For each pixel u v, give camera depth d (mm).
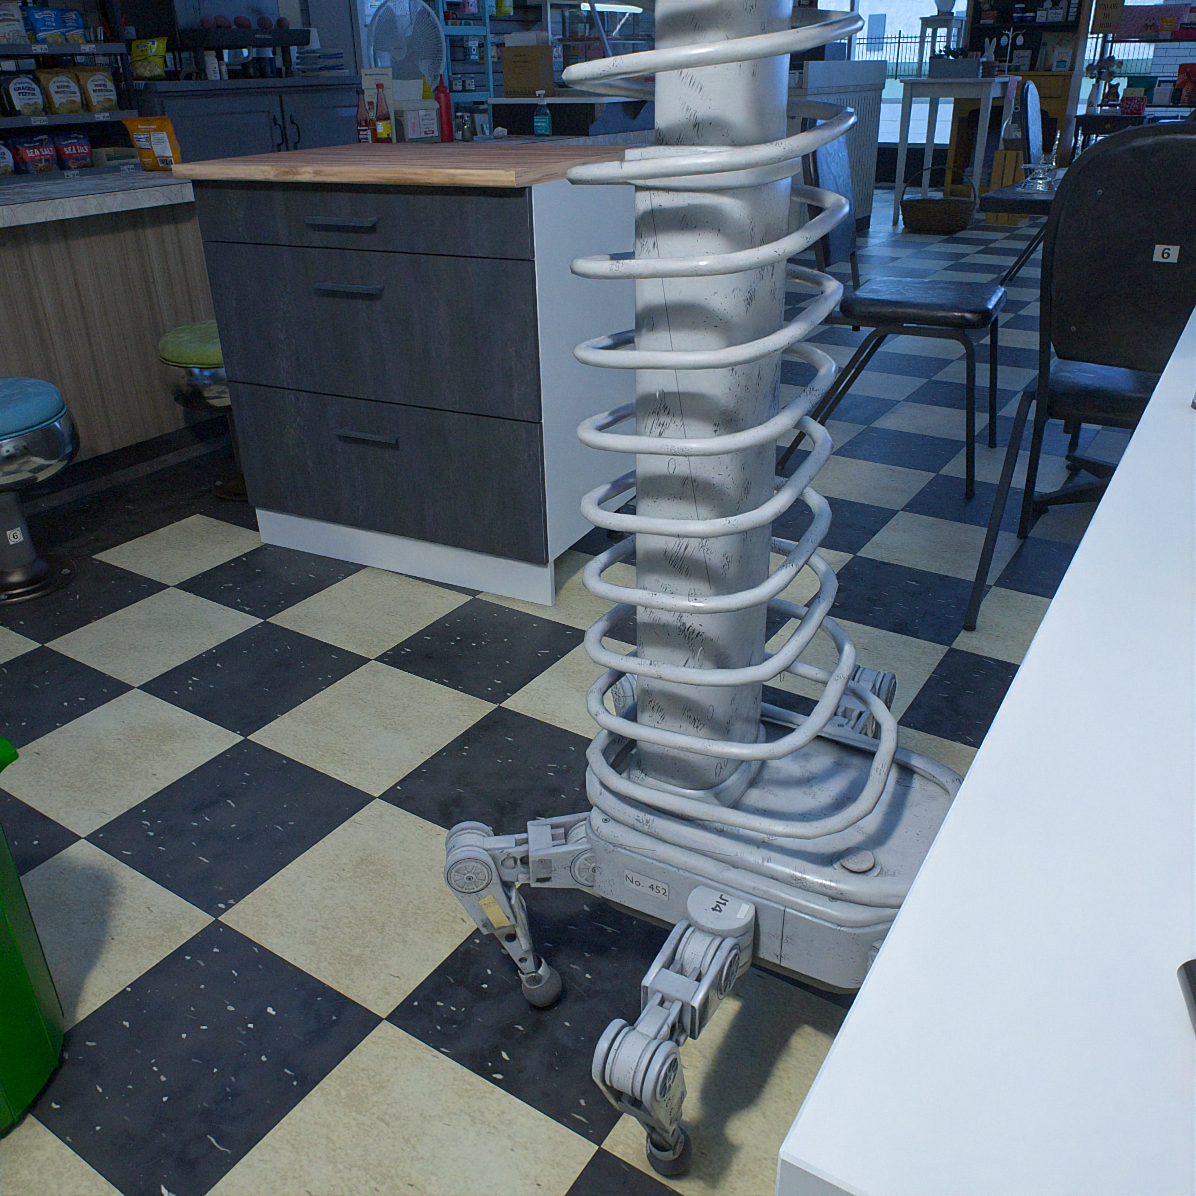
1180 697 515
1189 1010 337
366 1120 1111
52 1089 1151
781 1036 1196
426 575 2293
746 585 1033
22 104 3885
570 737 1743
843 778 1169
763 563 1065
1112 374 1963
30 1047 1109
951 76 6742
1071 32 7908
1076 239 1684
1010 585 2206
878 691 1406
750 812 1120
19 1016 1088
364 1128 1103
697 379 905
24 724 1813
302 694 1882
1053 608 602
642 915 1125
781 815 1114
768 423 892
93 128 4562
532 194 1803
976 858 415
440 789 1624
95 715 1834
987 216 7026
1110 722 498
